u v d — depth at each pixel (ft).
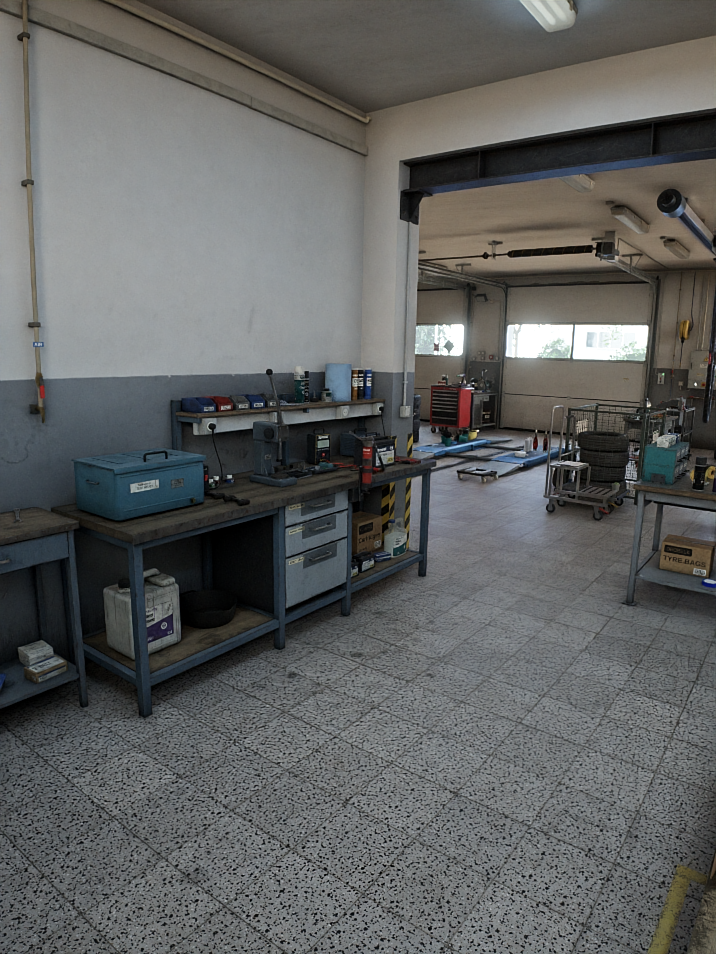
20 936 5.523
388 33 10.830
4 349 8.973
